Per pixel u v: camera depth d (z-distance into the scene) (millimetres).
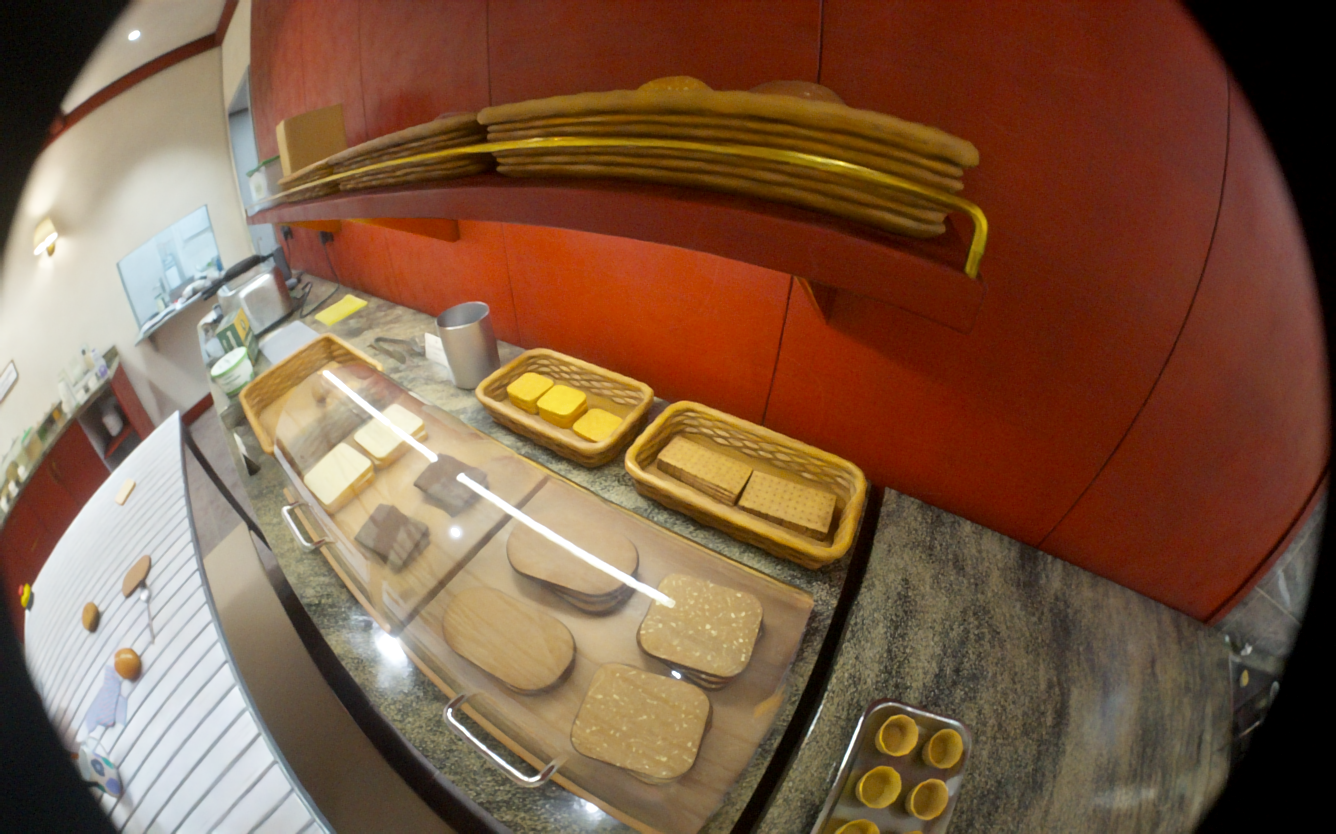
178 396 1796
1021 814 190
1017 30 167
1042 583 419
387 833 535
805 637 413
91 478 843
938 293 159
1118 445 322
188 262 3117
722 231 200
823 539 500
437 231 698
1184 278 173
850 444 578
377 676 348
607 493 568
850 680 369
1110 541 374
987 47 202
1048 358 347
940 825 214
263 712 669
